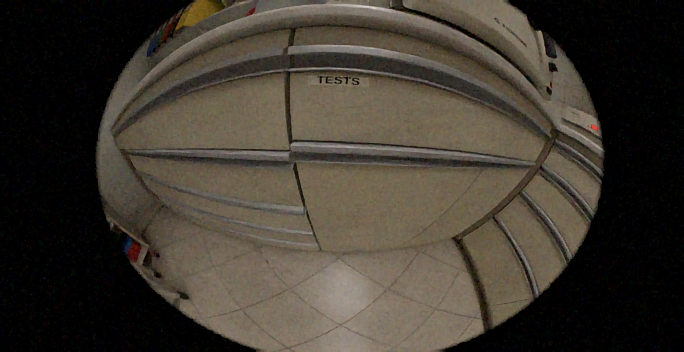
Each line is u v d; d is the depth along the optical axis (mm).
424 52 94
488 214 412
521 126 141
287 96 130
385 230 334
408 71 118
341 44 92
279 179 197
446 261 463
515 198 295
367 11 54
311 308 244
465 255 470
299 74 110
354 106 135
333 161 175
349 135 157
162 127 111
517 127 143
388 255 544
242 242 500
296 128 148
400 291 339
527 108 115
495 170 211
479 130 152
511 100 106
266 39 77
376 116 143
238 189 213
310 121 144
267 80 109
